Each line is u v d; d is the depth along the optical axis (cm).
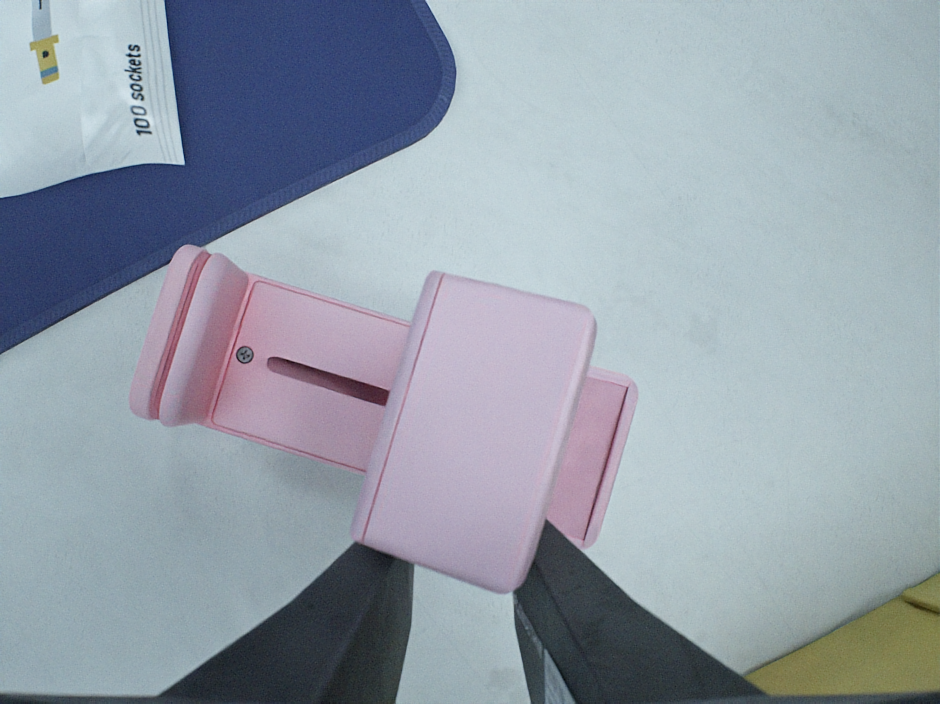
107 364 17.7
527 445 9.0
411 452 9.4
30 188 17.3
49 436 17.4
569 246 19.0
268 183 18.0
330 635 8.0
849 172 19.9
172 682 17.3
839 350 19.5
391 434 9.6
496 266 18.8
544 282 18.8
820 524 19.2
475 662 18.0
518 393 9.2
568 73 19.3
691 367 19.1
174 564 17.5
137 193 17.7
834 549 19.2
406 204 18.6
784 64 20.0
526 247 18.9
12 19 16.4
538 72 19.2
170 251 17.7
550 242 18.9
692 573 18.7
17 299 17.2
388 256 18.5
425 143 18.8
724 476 19.0
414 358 9.7
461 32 19.1
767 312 19.4
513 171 19.0
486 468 9.1
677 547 18.7
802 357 19.4
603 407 15.2
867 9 20.4
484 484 9.1
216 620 17.5
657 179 19.3
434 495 9.3
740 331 19.3
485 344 9.4
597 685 7.1
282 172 18.1
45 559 17.2
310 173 18.1
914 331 19.8
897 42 20.5
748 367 19.2
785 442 19.2
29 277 17.3
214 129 18.0
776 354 19.3
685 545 18.8
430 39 18.7
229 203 17.9
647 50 19.6
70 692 17.0
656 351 19.0
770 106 19.8
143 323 17.8
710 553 18.8
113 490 17.5
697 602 18.7
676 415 19.0
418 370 9.6
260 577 17.7
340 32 18.5
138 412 14.4
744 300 19.3
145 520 17.5
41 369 17.5
